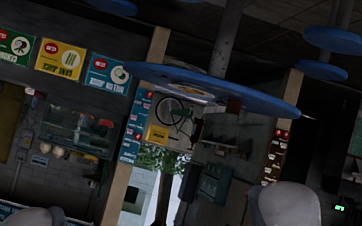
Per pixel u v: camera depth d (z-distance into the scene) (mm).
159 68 2476
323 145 9397
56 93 5555
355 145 6268
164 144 12883
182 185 8684
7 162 8786
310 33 2360
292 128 7601
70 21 5584
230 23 2823
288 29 4257
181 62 7554
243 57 5930
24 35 5507
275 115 2982
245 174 6229
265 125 6019
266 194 109
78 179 8968
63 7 5603
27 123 8845
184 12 4666
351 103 6905
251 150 6262
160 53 5498
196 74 2409
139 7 4945
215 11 4346
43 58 5535
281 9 3785
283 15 3916
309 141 9727
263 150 5850
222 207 6761
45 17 5543
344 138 6425
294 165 9678
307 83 6392
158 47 5496
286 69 5847
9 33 5482
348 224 9584
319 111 8556
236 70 6919
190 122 13591
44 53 5537
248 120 6716
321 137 9578
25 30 5510
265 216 105
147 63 2525
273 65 5896
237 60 6209
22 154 8767
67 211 8933
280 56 5337
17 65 5493
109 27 5647
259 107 2810
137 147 5440
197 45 5990
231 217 6288
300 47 4731
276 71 6125
